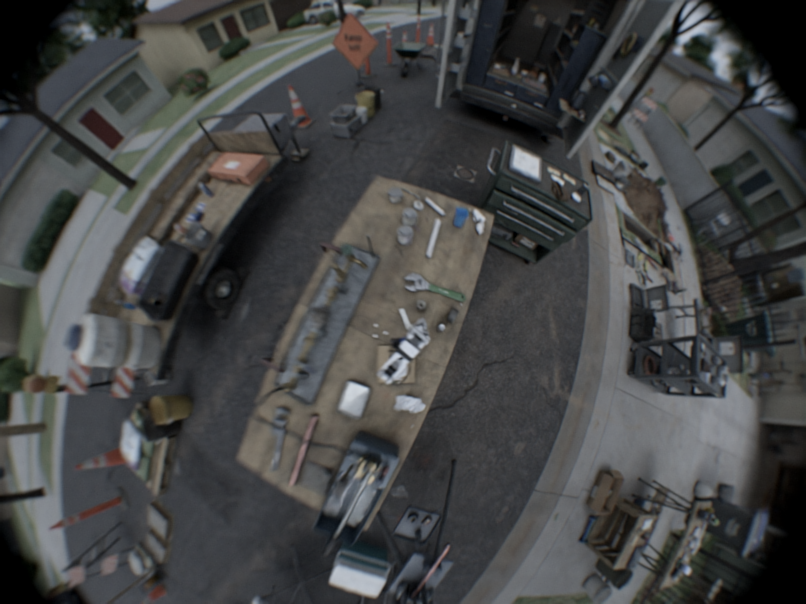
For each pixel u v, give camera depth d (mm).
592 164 2386
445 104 2698
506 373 1689
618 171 2169
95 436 1402
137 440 1225
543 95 1745
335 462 792
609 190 2202
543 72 2256
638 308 1628
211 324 1827
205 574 1065
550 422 1564
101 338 666
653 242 2083
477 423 1598
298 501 1431
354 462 666
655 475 1252
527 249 1795
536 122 2025
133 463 1137
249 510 1376
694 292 1829
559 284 1874
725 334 1323
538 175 1069
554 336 1751
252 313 1846
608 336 1728
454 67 1463
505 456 1515
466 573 1201
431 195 1096
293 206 2134
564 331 1760
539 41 2065
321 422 835
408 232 943
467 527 1353
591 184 2283
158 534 1135
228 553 1202
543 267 1918
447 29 1007
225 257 2010
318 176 2240
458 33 1104
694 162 1765
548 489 1401
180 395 1565
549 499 1372
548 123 1974
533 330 1770
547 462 1471
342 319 935
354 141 2404
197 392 1657
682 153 2031
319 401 857
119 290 1177
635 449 1385
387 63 3278
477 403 1639
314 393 861
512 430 1569
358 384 851
